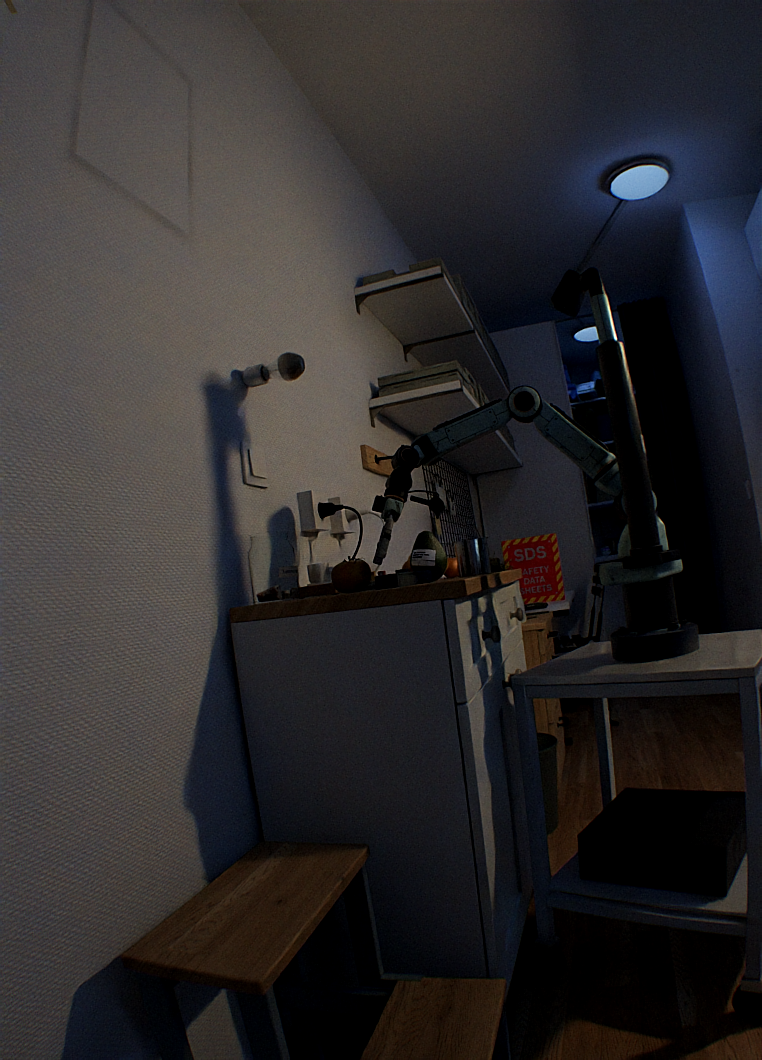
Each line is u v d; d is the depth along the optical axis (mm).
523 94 1888
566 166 2346
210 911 695
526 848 1249
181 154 1059
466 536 3048
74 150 773
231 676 1023
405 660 926
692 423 3641
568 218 2779
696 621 3556
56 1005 537
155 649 850
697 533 3555
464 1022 706
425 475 2527
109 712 740
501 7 1481
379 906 925
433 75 1767
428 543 1146
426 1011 742
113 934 650
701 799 1131
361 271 2104
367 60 1669
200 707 926
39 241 707
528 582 2839
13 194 662
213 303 1130
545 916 1077
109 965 628
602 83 1831
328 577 1163
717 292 2613
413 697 920
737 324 2583
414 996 782
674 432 3613
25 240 683
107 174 847
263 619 1003
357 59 1659
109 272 844
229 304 1189
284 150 1566
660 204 2668
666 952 1068
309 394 1519
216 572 1031
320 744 965
